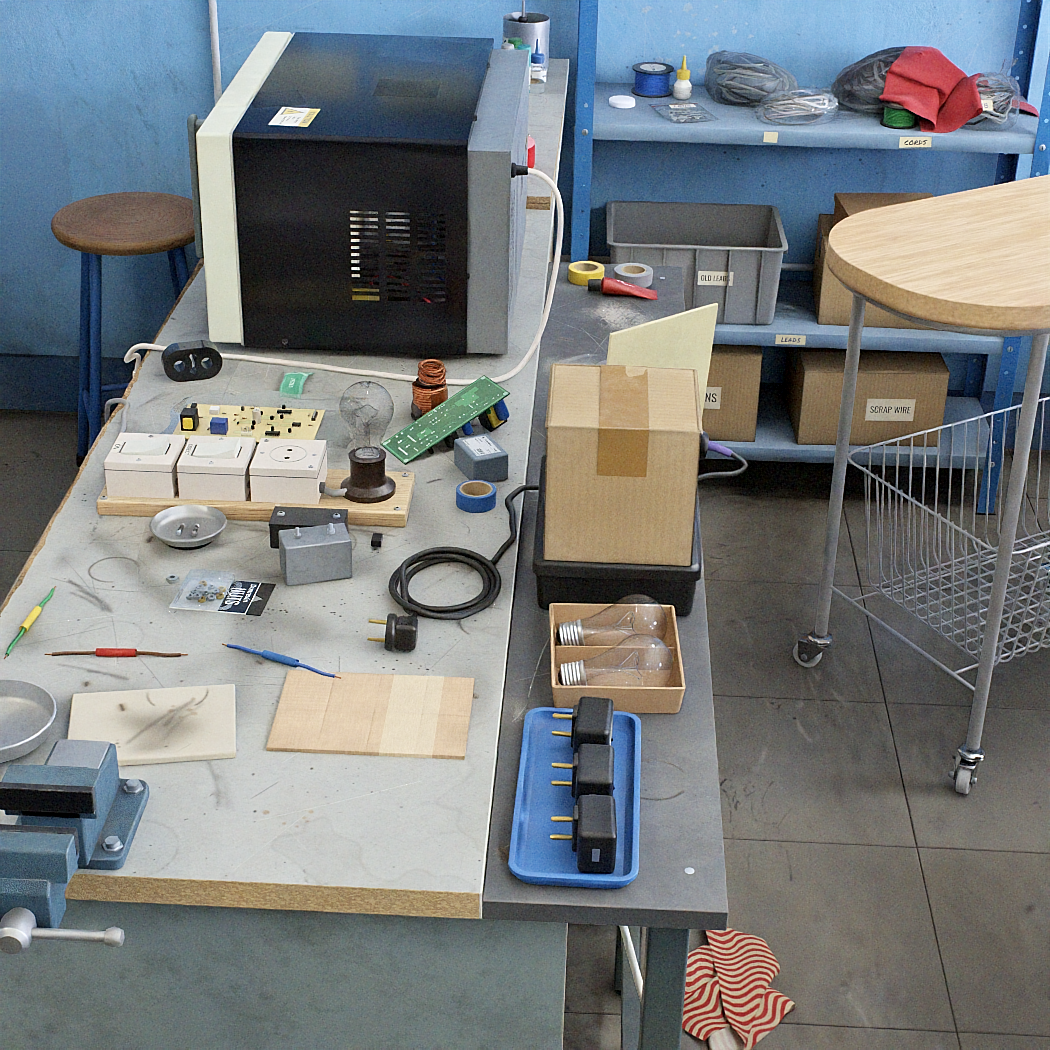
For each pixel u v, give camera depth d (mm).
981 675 2952
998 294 2660
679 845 1568
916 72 3575
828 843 2926
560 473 1810
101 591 1897
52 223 3605
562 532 1842
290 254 2355
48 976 1597
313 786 1616
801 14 3730
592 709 1662
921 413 3829
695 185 3912
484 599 1885
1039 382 2704
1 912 1406
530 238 2833
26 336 4157
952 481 4025
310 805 1593
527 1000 1584
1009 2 3698
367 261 2439
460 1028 1603
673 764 1668
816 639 3316
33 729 1666
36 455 4047
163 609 1868
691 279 3702
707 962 2655
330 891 1504
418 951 1563
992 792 3048
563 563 1858
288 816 1579
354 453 2043
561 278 2711
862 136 3521
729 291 3713
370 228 2333
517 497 2094
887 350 3878
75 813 1473
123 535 1999
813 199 3914
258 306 2391
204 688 1732
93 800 1458
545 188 2977
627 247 3671
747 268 3686
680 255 3676
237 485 2026
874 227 2899
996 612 2892
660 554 1849
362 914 1547
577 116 3527
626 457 1798
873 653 3412
